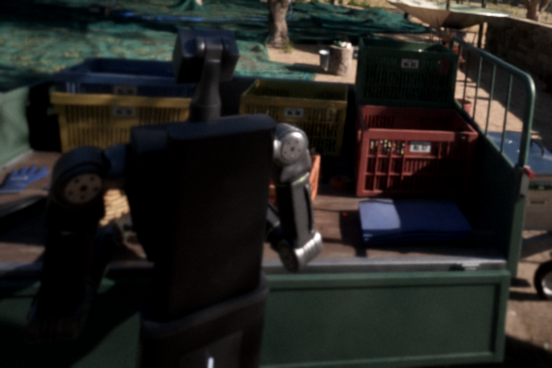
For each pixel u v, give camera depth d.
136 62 2.278
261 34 8.997
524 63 9.628
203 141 0.808
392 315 1.410
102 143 2.072
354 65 7.793
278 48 8.606
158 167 0.863
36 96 1.938
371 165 1.861
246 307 0.878
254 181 0.879
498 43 11.392
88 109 1.938
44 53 6.038
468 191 1.964
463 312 1.459
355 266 1.425
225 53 0.983
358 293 1.389
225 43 0.986
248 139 0.863
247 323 0.883
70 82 1.916
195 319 0.813
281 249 1.172
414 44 2.634
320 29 12.336
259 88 2.465
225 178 0.841
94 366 1.234
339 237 1.557
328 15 16.889
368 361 1.388
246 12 14.554
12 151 1.827
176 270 0.799
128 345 1.253
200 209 0.816
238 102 2.488
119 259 1.316
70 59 5.916
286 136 1.104
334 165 2.145
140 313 0.815
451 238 1.592
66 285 0.851
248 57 7.094
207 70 0.961
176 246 0.795
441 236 1.584
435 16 8.805
